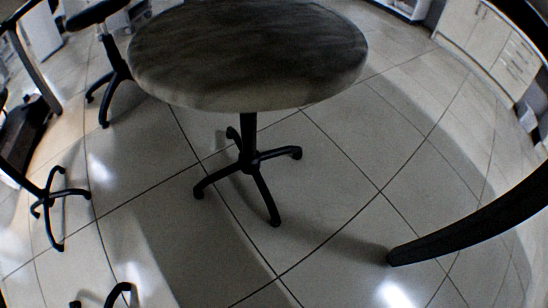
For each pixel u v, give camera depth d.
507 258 0.457
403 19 1.950
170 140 0.768
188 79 0.182
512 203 0.162
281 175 0.711
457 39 1.469
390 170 0.739
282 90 0.184
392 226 0.613
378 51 1.296
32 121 0.640
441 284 0.474
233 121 0.832
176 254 0.541
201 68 0.195
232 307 0.468
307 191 0.682
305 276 0.529
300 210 0.645
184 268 0.520
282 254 0.565
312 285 0.513
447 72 1.323
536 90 0.909
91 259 0.480
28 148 0.615
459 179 0.724
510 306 0.279
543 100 0.829
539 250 0.382
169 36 0.241
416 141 0.832
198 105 0.192
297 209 0.646
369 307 0.464
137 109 0.857
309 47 0.228
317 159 0.753
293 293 0.500
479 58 1.331
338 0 2.040
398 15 1.974
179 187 0.664
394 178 0.720
